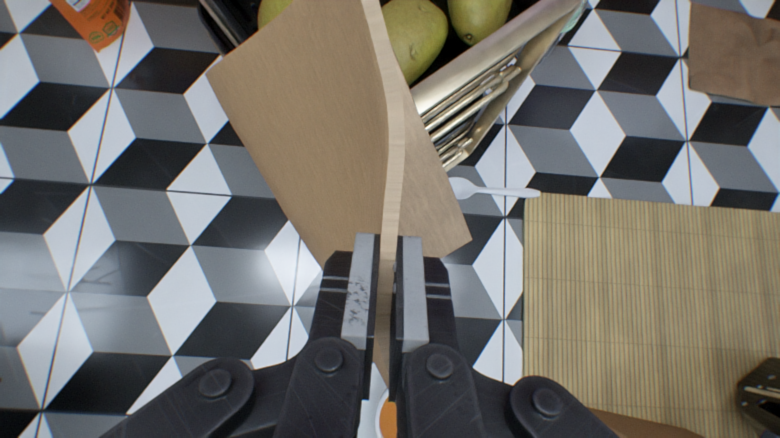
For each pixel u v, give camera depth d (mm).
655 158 645
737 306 604
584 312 586
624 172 637
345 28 104
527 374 564
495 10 314
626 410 564
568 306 586
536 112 646
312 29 122
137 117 597
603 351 577
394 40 305
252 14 361
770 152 662
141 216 571
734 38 688
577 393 564
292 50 139
